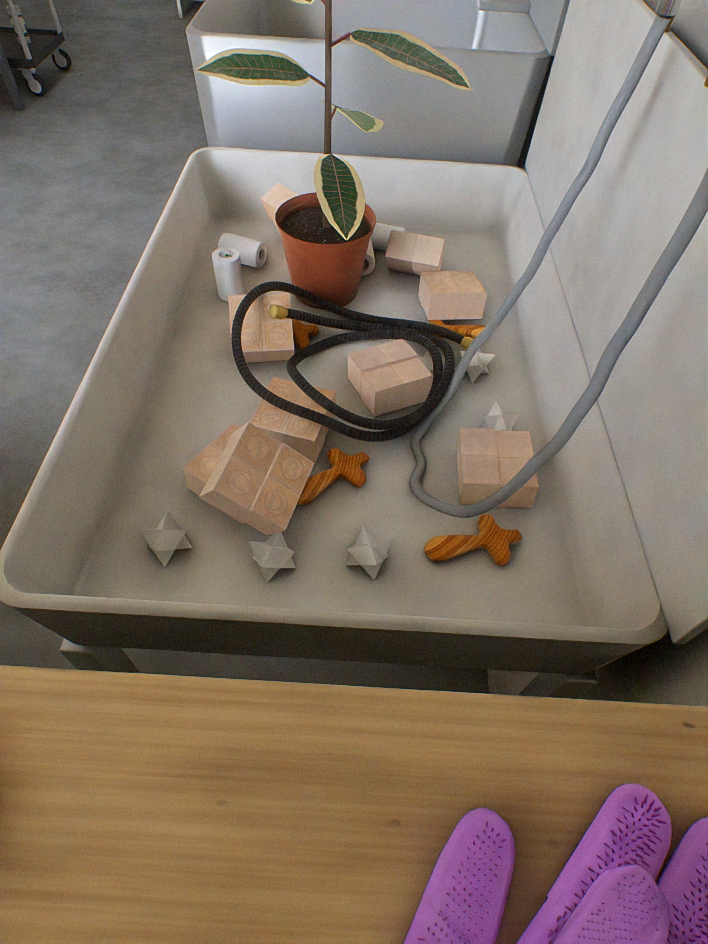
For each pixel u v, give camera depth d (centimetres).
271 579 64.3
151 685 30.0
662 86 56.6
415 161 103.4
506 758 28.5
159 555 64.2
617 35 67.7
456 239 109.6
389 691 30.3
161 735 28.5
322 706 29.7
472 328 90.3
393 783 27.6
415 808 27.0
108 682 30.0
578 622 62.7
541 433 79.7
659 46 57.7
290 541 67.4
